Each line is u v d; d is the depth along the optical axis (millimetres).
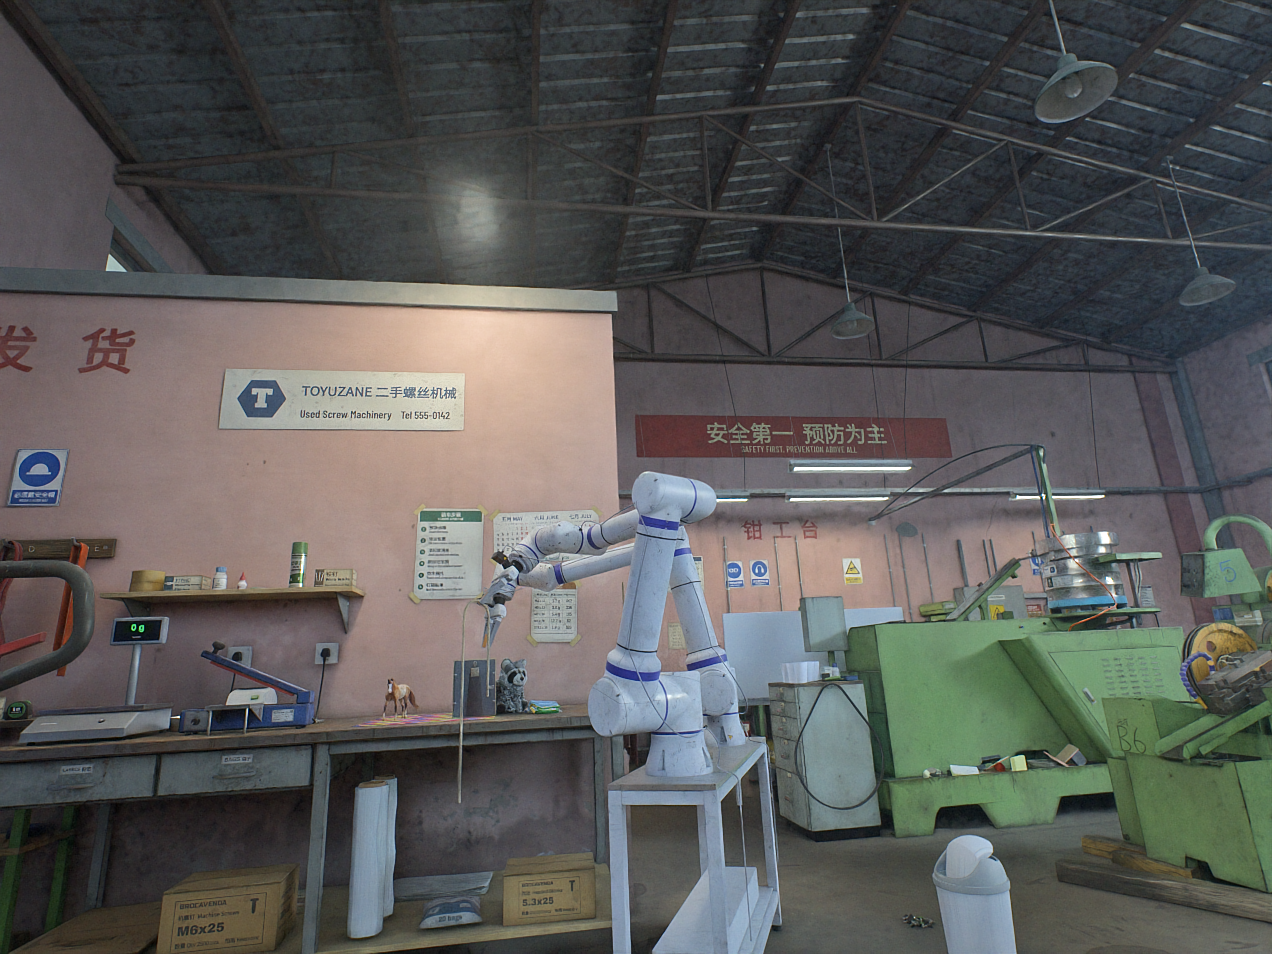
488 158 6459
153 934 2242
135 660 2617
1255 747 3093
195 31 4647
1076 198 7669
